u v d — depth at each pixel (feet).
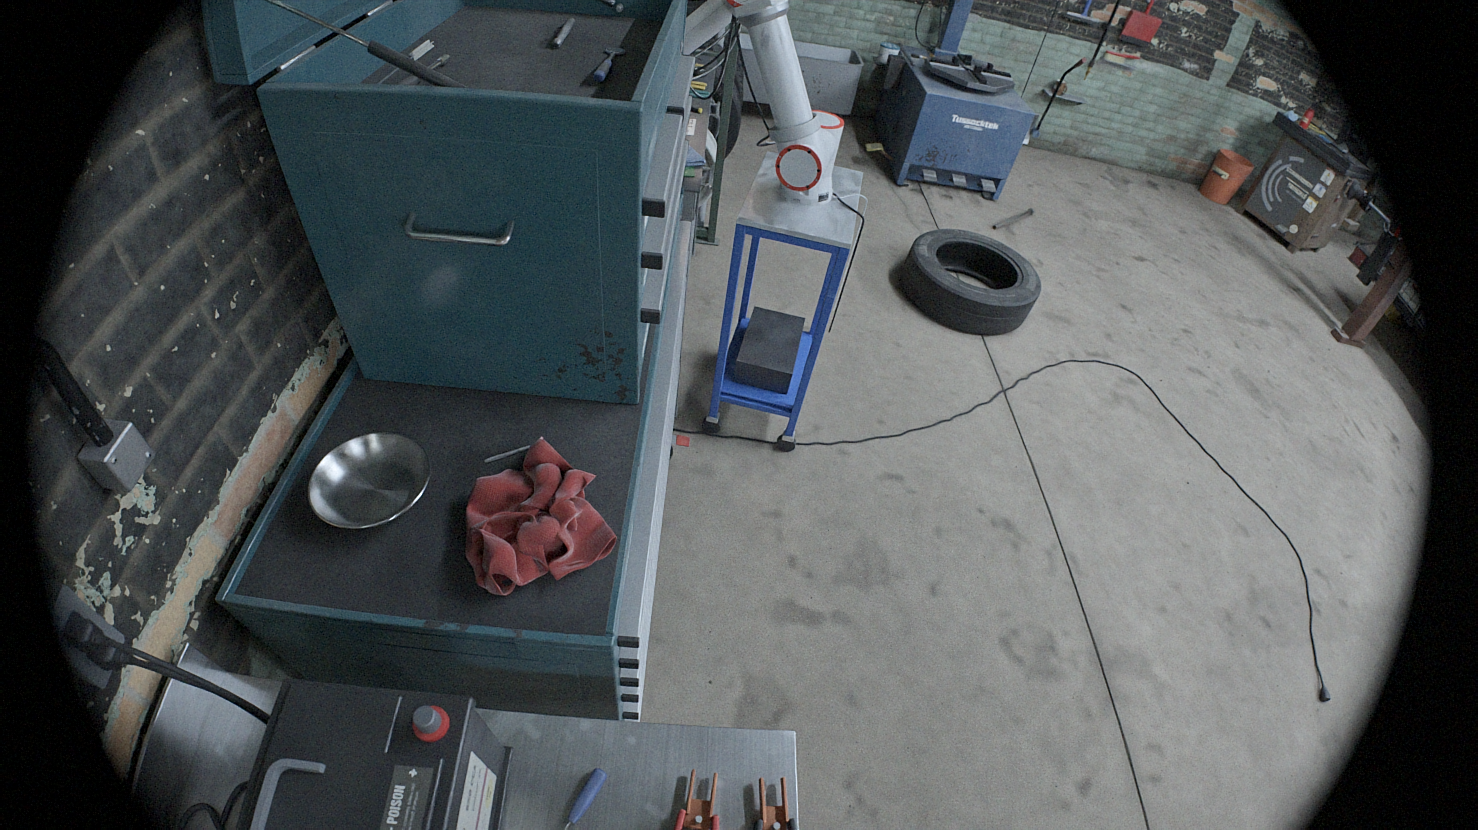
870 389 8.073
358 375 3.005
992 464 7.431
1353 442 8.788
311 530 2.408
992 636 5.888
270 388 2.526
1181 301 10.844
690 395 7.602
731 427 7.324
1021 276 9.315
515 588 2.369
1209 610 6.339
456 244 2.389
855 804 4.748
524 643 2.242
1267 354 10.104
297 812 1.383
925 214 11.616
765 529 6.415
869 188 12.059
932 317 9.265
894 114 12.706
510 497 2.538
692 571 5.990
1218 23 12.207
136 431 1.661
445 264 2.462
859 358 8.473
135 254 1.699
